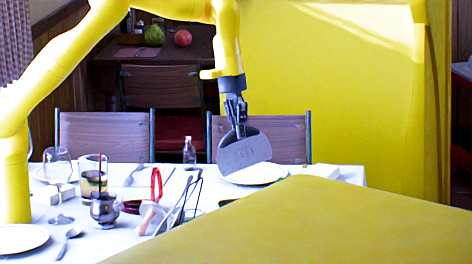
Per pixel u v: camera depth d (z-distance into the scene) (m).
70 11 4.781
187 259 1.285
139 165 3.428
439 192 4.466
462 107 6.027
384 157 4.077
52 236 2.898
